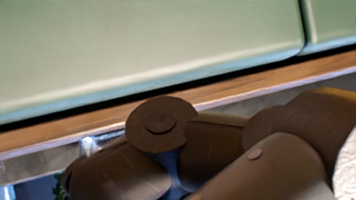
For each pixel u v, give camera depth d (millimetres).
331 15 730
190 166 98
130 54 636
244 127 98
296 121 74
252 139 95
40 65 602
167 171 102
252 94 806
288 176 63
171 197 109
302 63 787
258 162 67
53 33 605
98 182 96
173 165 101
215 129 99
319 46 738
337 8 732
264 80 764
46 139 662
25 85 597
